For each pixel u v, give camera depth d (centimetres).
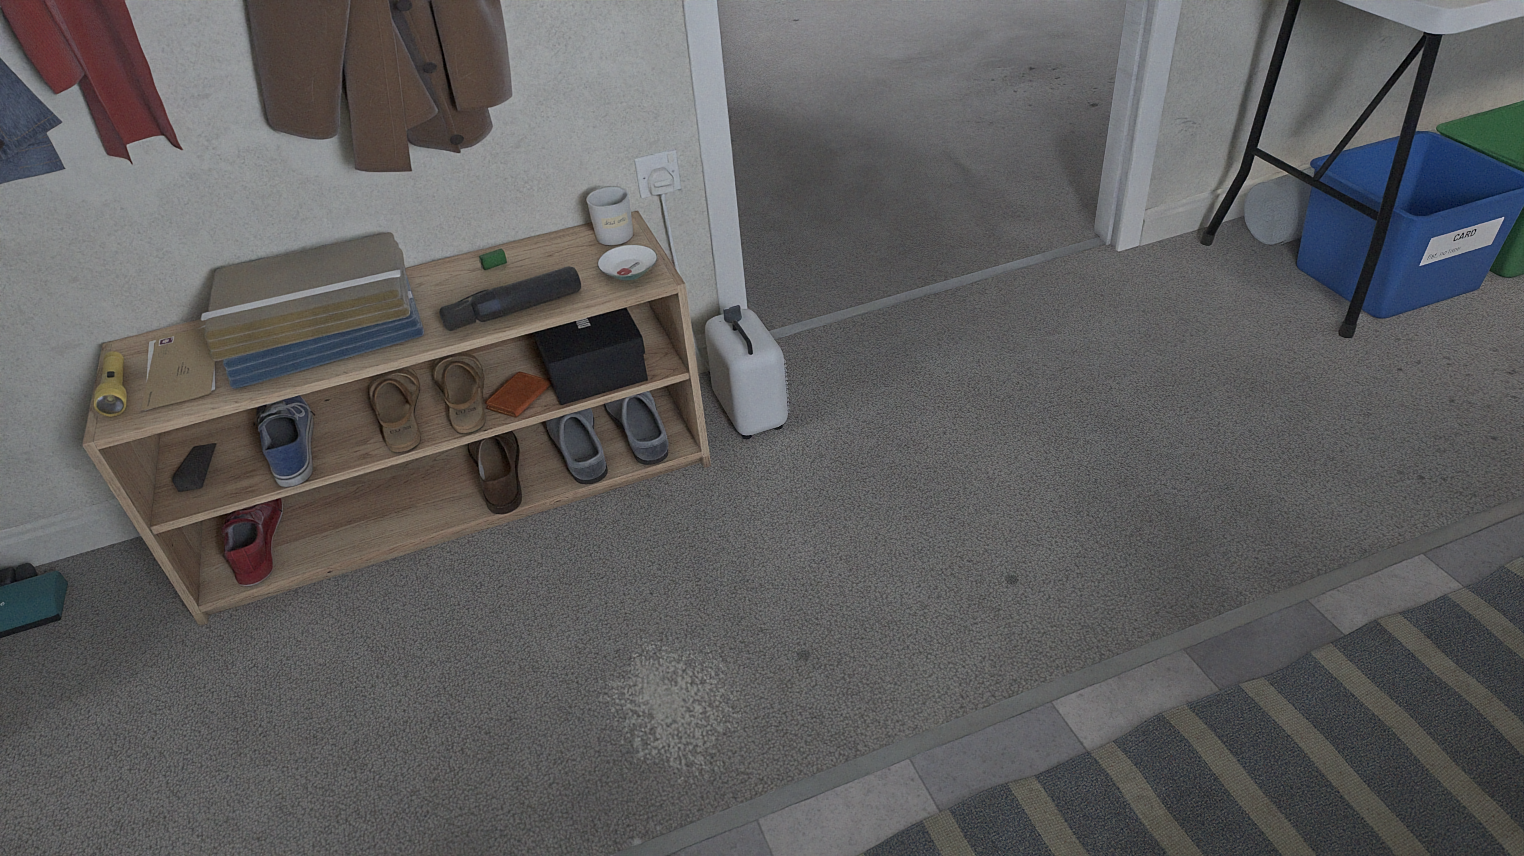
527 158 196.7
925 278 263.0
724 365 210.4
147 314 188.0
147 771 168.1
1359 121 226.7
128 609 196.1
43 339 184.0
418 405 197.7
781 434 220.5
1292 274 251.6
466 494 206.7
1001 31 390.0
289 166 182.1
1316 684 162.3
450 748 167.0
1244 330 235.9
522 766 163.5
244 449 191.4
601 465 205.0
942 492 203.3
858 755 160.3
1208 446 207.4
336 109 167.3
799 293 262.2
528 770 162.8
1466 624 168.7
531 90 189.6
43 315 181.7
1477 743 153.0
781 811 154.2
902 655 174.1
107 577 203.2
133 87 165.1
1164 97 241.8
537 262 196.3
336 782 163.8
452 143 174.4
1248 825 146.3
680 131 204.8
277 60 162.1
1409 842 142.7
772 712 167.5
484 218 200.6
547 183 201.1
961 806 151.3
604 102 195.8
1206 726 158.1
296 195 185.4
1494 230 227.9
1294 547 185.6
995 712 164.0
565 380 191.3
